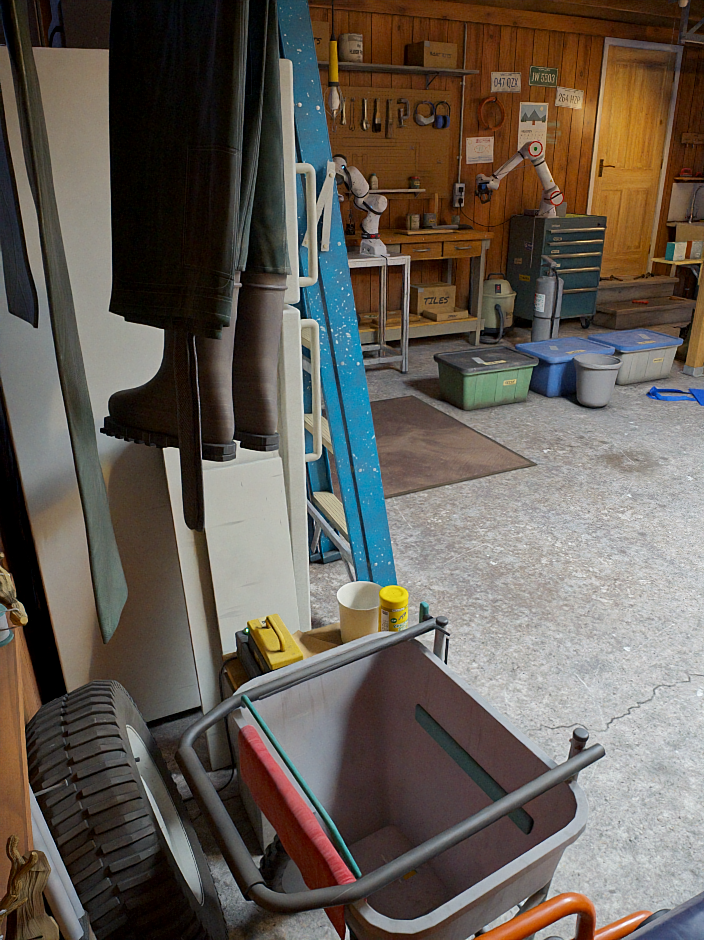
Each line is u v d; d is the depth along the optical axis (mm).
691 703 1982
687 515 3040
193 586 1646
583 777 1747
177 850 1404
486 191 5474
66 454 1533
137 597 1735
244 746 1072
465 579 2586
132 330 1498
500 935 819
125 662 1787
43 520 1563
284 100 1458
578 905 861
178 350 1094
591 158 6293
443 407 4372
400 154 5485
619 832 1598
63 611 1663
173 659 1847
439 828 1201
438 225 5884
